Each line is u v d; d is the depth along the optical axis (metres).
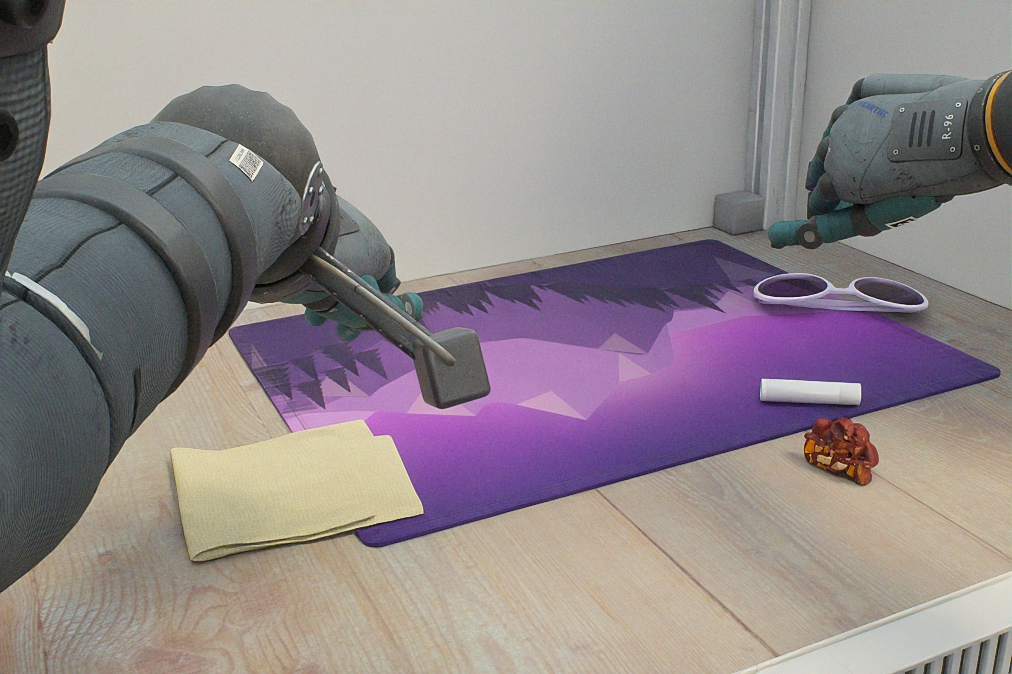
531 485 0.698
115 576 0.625
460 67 1.012
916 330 0.917
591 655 0.551
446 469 0.720
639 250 1.128
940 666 0.555
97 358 0.228
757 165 1.175
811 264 1.075
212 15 0.905
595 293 1.009
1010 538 0.635
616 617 0.578
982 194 0.956
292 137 0.372
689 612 0.580
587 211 1.122
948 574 0.604
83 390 0.211
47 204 0.261
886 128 0.614
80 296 0.233
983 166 0.576
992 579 0.602
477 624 0.576
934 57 0.976
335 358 0.890
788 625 0.568
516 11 1.016
